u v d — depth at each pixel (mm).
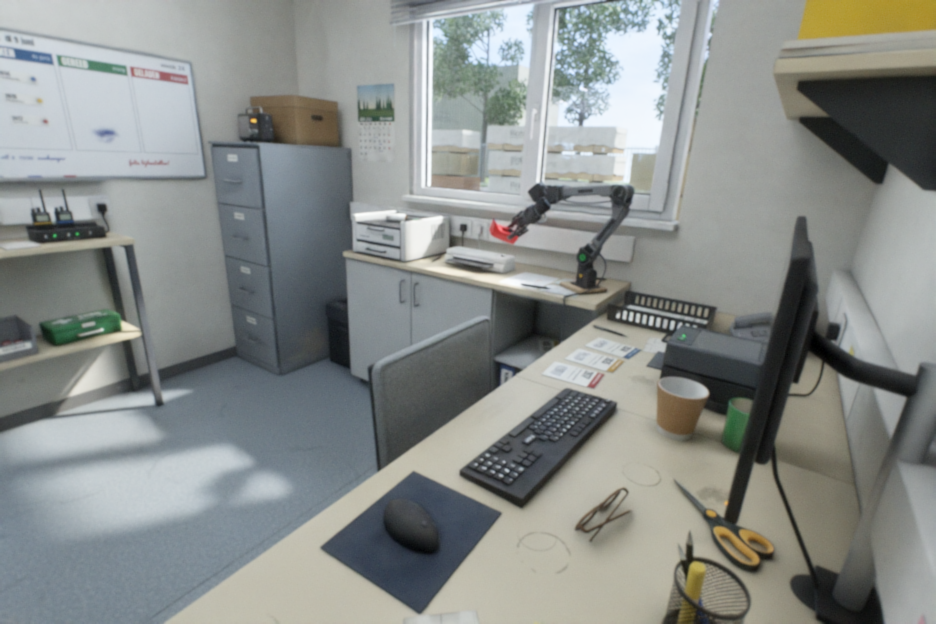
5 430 2177
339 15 2695
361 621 588
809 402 1202
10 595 1394
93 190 2262
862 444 712
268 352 2814
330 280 2976
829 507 826
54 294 2223
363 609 603
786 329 468
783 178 1708
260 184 2470
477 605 616
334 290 3021
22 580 1443
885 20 1056
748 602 526
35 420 2260
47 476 1893
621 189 1721
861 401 785
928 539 430
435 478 855
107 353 2457
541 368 1330
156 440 2154
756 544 737
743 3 1652
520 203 2360
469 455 926
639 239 2049
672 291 2024
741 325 1655
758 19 1640
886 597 478
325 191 2801
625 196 1721
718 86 1752
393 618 593
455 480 852
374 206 2835
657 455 953
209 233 2759
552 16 2054
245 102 2771
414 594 624
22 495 1786
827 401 1211
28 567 1487
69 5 2054
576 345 1509
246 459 2050
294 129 2601
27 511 1710
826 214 1664
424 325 2292
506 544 715
